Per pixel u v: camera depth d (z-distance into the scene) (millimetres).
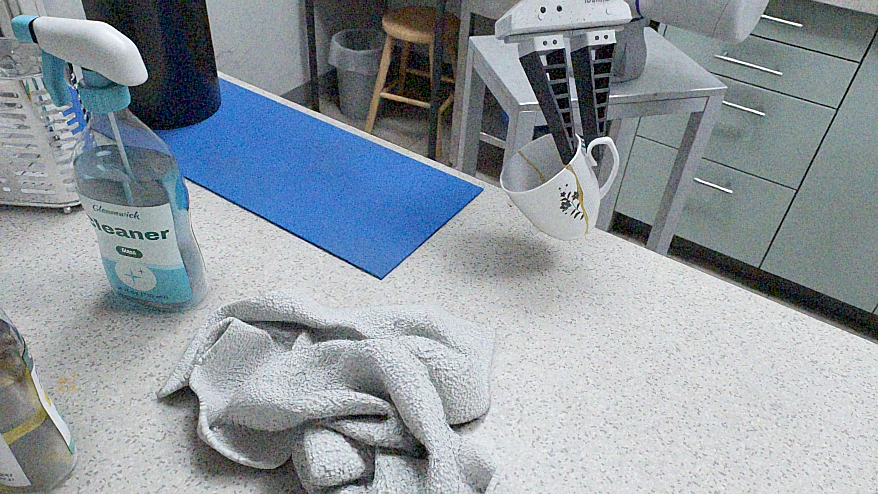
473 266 694
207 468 499
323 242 704
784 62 1670
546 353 607
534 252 717
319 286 656
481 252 712
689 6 1079
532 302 657
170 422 527
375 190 782
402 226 733
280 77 2605
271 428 488
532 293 667
